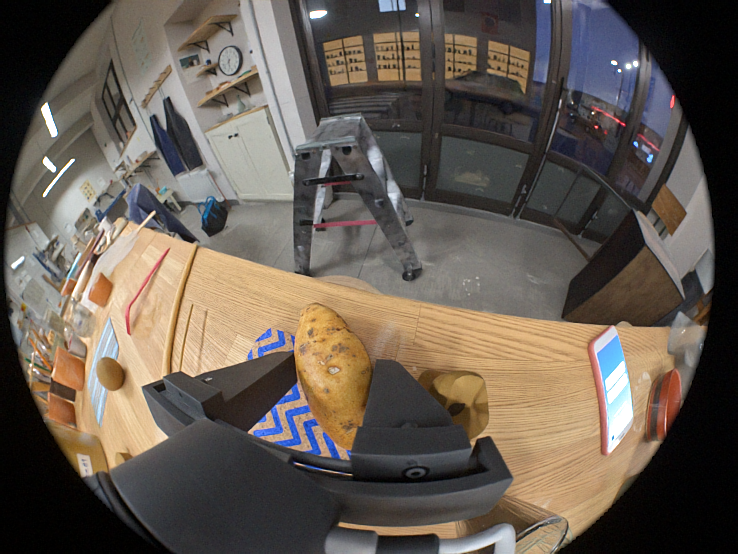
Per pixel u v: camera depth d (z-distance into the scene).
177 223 0.813
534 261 1.018
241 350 0.164
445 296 0.994
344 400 0.091
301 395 0.132
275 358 0.114
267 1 0.346
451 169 1.154
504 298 0.919
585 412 0.062
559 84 0.395
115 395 0.097
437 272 1.091
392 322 0.169
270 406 0.087
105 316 0.201
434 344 0.151
